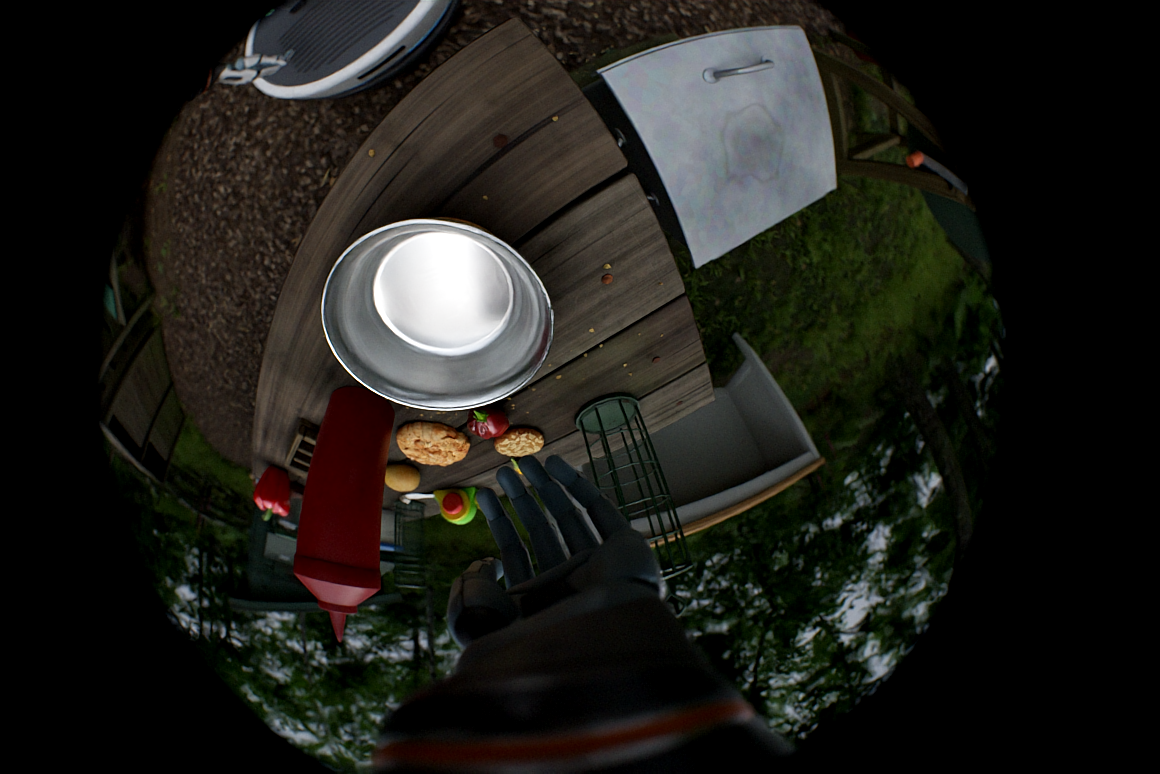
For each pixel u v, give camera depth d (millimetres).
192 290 486
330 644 7020
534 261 175
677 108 213
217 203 346
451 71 76
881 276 1150
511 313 193
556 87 92
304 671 4756
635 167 371
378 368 169
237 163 303
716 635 4929
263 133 293
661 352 268
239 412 1164
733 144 243
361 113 418
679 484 1058
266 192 449
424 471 395
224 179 305
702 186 298
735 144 243
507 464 409
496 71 81
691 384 325
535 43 70
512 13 283
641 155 311
